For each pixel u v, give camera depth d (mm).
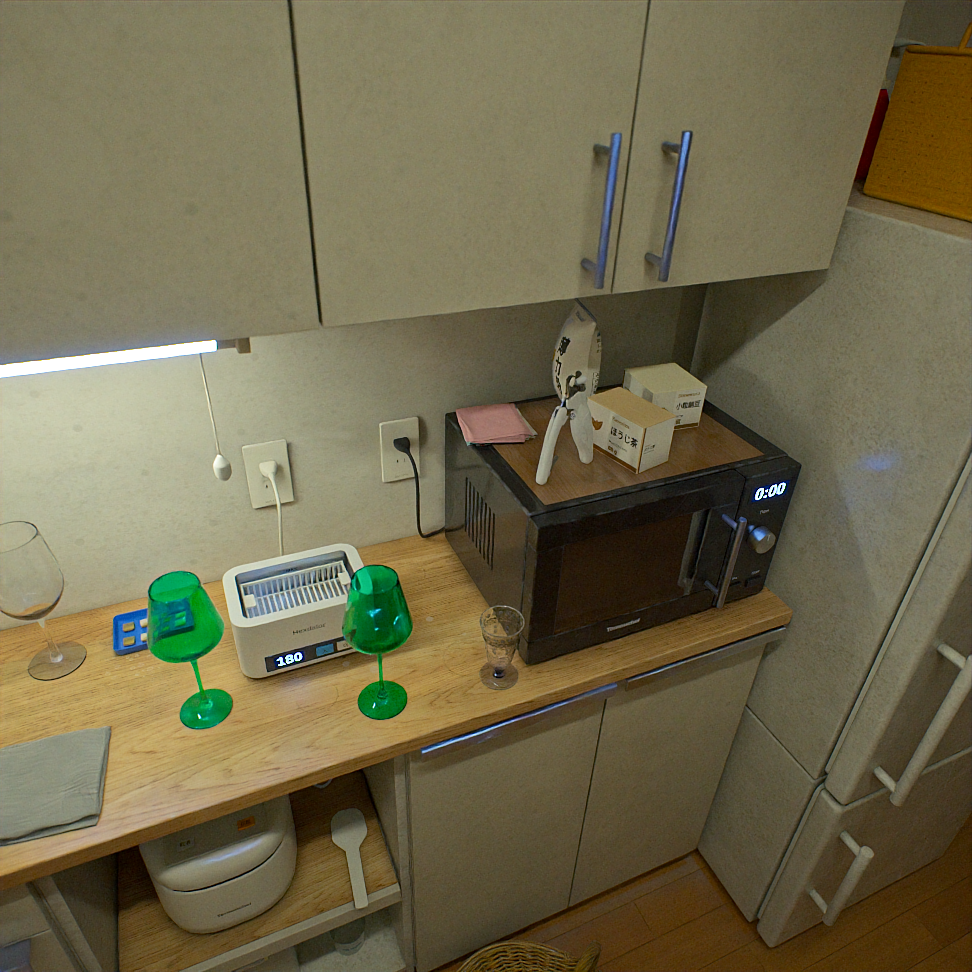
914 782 1181
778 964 1587
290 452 1204
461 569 1323
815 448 1182
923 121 1011
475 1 685
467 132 744
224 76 635
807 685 1306
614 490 1049
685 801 1548
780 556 1305
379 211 749
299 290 758
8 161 605
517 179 792
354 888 1253
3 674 1084
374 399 1217
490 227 808
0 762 945
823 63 871
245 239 711
